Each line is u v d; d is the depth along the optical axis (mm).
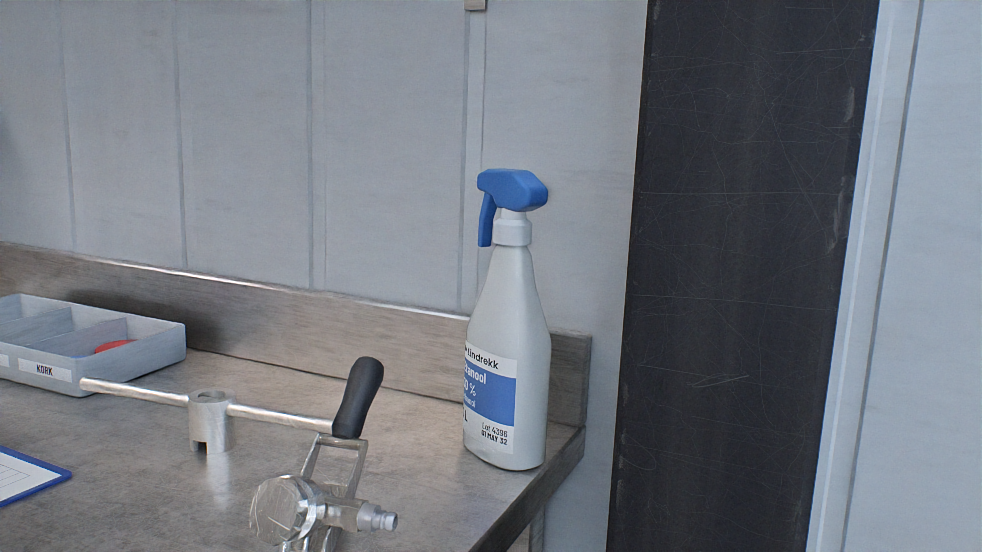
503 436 762
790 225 606
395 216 949
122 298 1114
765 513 654
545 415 770
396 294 968
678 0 609
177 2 1025
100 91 1099
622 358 684
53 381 911
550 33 836
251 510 574
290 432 835
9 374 939
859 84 573
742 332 635
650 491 690
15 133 1180
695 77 614
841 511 809
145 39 1051
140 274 1092
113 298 1121
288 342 1012
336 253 992
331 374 994
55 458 760
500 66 864
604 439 894
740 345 637
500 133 878
